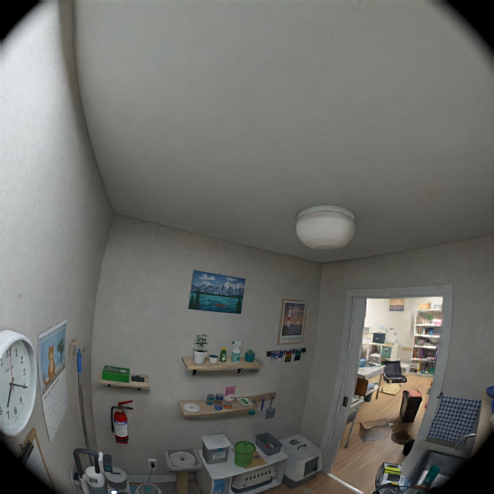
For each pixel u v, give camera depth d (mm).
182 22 231
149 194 994
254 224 1272
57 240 509
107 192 998
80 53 246
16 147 210
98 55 267
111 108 434
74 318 749
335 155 562
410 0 106
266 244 1714
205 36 264
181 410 1180
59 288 563
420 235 1026
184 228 1537
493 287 670
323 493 908
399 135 412
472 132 283
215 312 1584
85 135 508
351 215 903
